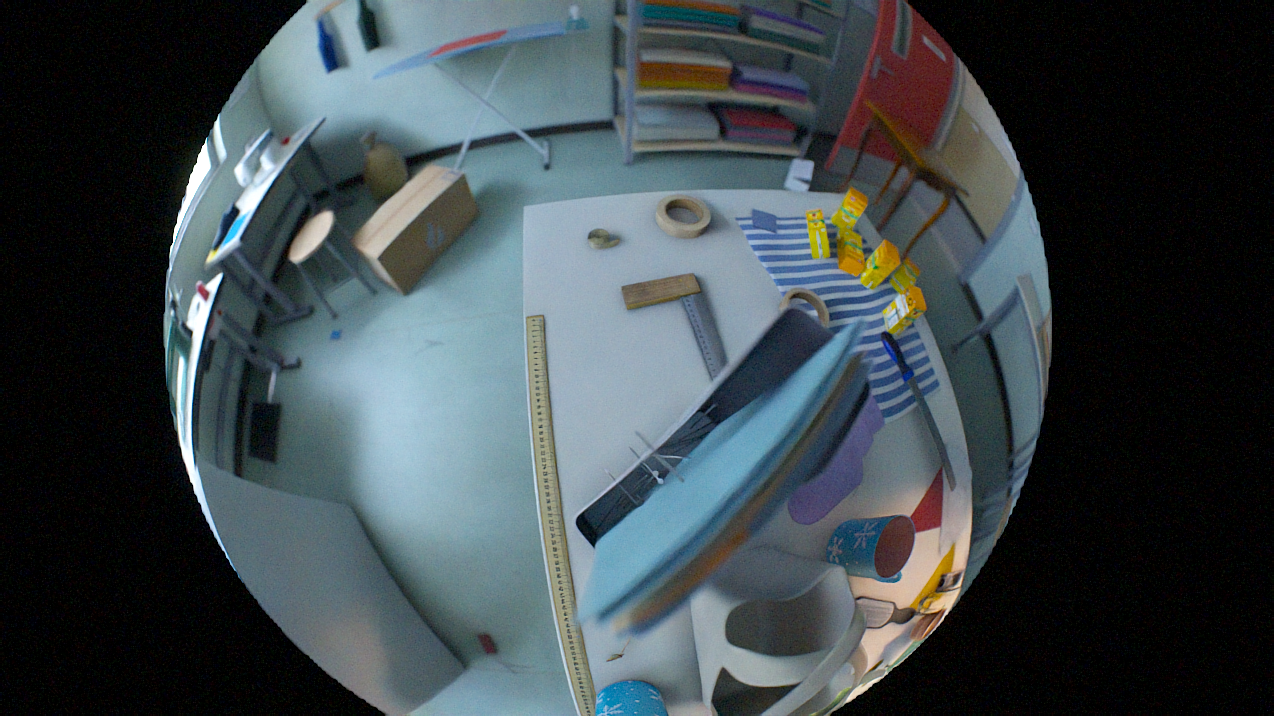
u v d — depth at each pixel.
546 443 0.469
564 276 0.612
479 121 1.956
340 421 1.196
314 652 0.196
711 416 0.473
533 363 0.529
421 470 1.122
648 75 1.507
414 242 1.430
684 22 1.215
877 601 0.293
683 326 0.561
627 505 0.417
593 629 0.338
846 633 0.141
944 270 1.628
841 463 0.430
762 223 0.673
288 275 1.643
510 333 1.407
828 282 0.607
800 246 0.652
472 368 1.331
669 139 1.925
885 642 0.231
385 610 0.685
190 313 0.623
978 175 1.647
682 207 0.698
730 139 1.917
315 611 0.385
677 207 0.699
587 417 0.490
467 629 0.822
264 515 0.481
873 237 0.683
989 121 0.927
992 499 0.777
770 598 0.216
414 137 1.915
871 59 1.127
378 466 1.115
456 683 0.668
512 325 1.426
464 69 1.583
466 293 1.511
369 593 0.691
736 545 0.134
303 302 1.522
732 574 0.314
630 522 0.292
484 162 2.033
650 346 0.544
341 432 1.171
